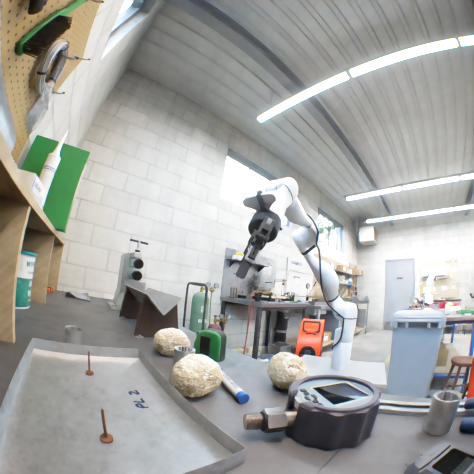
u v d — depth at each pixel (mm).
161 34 1453
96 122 1652
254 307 2974
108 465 82
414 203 4469
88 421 129
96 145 1673
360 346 3499
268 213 509
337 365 831
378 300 5451
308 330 1907
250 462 129
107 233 1748
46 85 318
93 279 1611
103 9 352
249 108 2637
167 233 2196
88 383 203
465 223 3808
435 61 1131
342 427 147
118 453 102
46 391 138
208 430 172
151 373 301
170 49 1688
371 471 92
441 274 4025
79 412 136
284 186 598
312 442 153
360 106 2247
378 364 844
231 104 2591
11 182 154
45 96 389
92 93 1040
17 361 155
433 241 4527
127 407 184
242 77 2129
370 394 187
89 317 557
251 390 302
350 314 870
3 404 61
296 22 1313
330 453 135
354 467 105
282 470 117
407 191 4051
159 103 2180
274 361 330
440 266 4209
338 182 4343
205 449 143
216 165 2741
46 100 413
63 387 165
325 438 148
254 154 3300
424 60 1193
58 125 699
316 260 887
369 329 5360
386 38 1168
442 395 139
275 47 1660
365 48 1387
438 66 1159
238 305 2777
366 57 1507
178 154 2353
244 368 406
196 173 2514
